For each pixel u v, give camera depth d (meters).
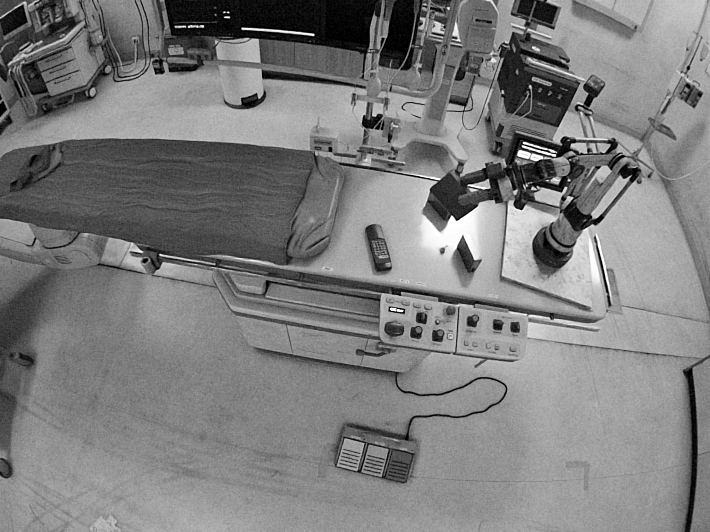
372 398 1.784
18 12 1.880
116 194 1.221
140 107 2.915
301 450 1.637
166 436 1.610
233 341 1.889
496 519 1.482
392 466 1.581
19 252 1.675
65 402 1.619
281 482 1.554
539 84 2.137
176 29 1.586
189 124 2.769
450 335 1.104
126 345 1.826
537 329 2.012
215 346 1.868
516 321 1.131
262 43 2.795
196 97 2.977
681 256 2.410
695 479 1.421
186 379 1.767
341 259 1.222
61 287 1.967
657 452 1.603
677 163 2.625
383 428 1.711
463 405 1.780
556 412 1.762
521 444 1.677
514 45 2.230
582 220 1.051
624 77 2.703
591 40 2.520
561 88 2.109
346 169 1.433
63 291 1.955
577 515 1.461
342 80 1.565
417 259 1.238
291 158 1.335
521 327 1.124
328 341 1.534
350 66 2.916
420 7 1.253
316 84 3.110
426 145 2.742
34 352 1.733
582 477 1.570
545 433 1.704
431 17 0.951
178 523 1.398
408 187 1.403
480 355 1.088
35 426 1.515
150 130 2.734
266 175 1.284
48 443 1.483
